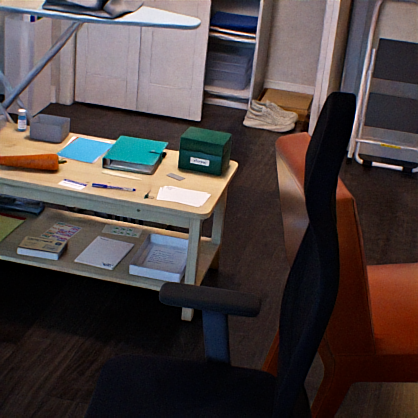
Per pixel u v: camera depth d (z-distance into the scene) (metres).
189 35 5.035
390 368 2.456
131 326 3.316
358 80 4.867
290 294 1.998
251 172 4.656
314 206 1.643
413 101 4.697
